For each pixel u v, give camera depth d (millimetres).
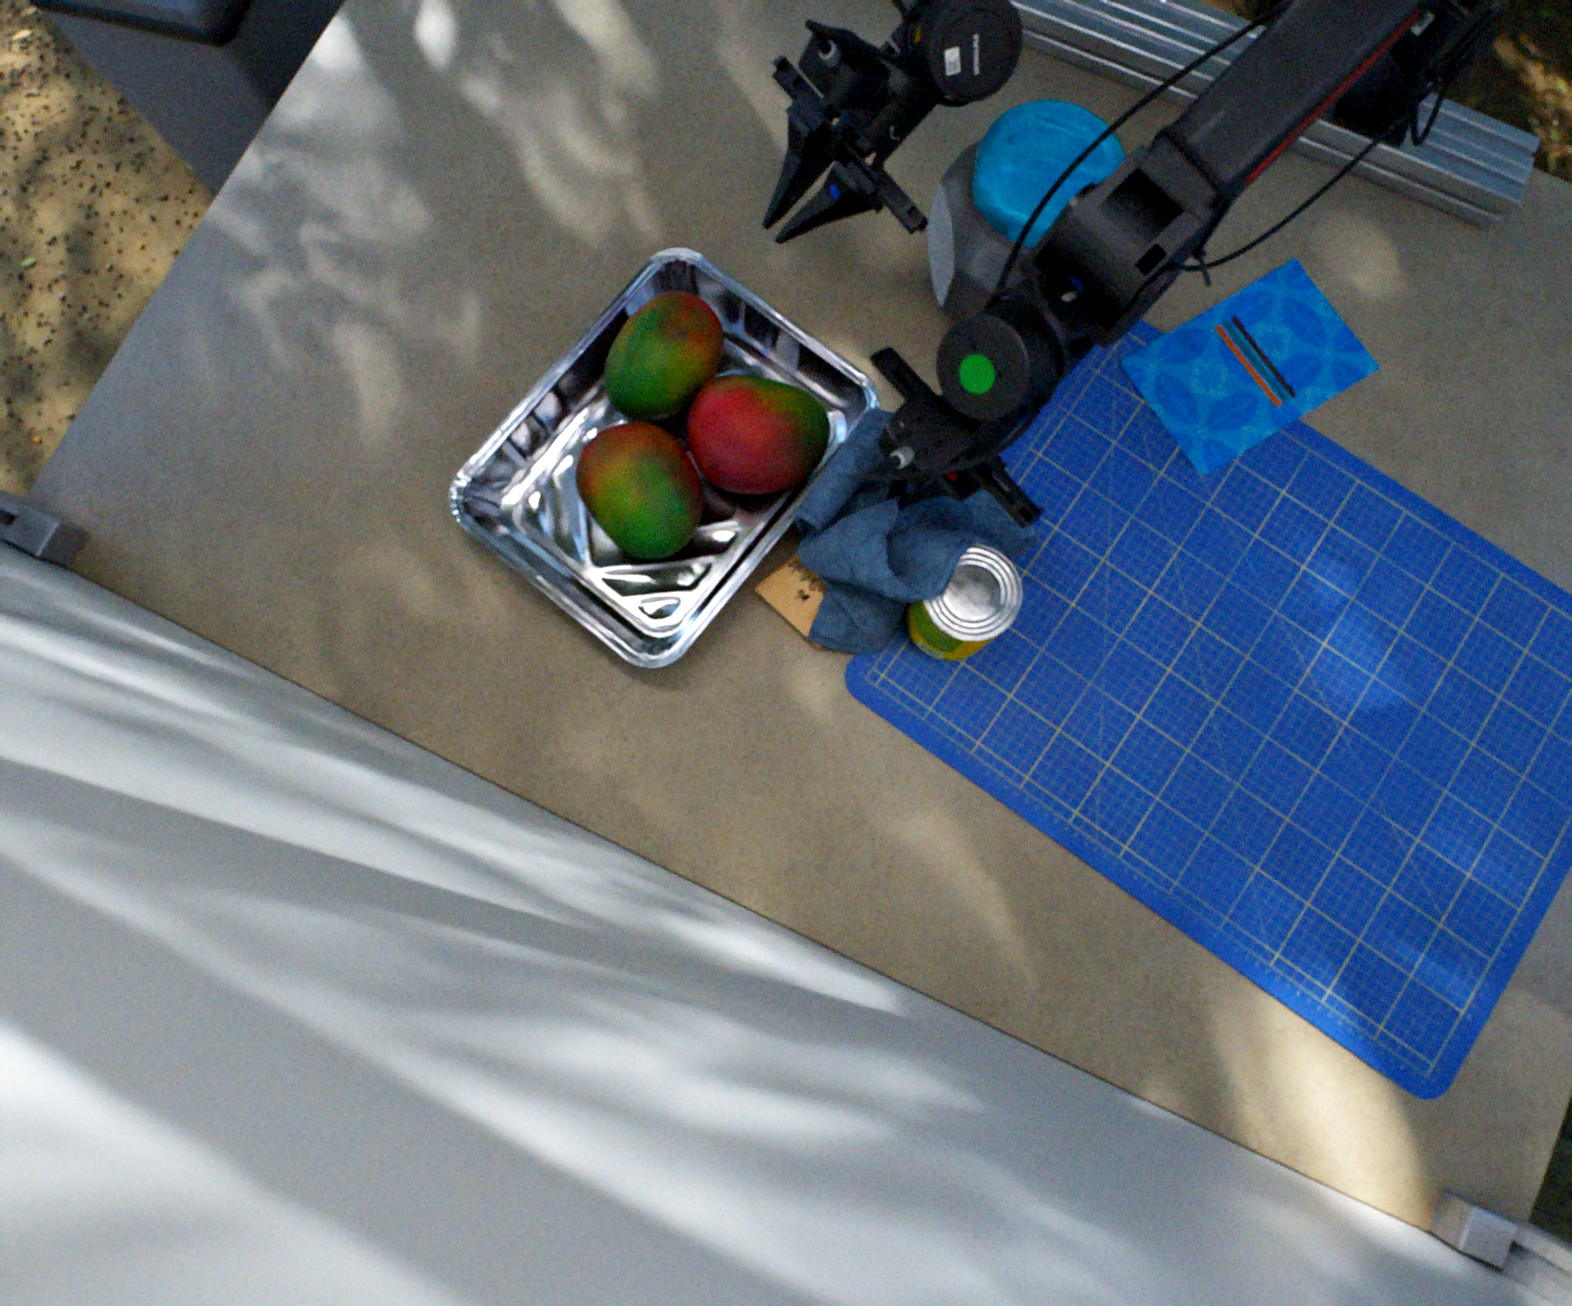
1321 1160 671
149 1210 134
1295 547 757
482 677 751
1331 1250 468
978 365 507
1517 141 785
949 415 558
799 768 733
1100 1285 280
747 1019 399
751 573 764
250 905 265
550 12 871
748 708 743
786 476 715
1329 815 716
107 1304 114
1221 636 744
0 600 514
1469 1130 673
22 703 348
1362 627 744
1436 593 748
